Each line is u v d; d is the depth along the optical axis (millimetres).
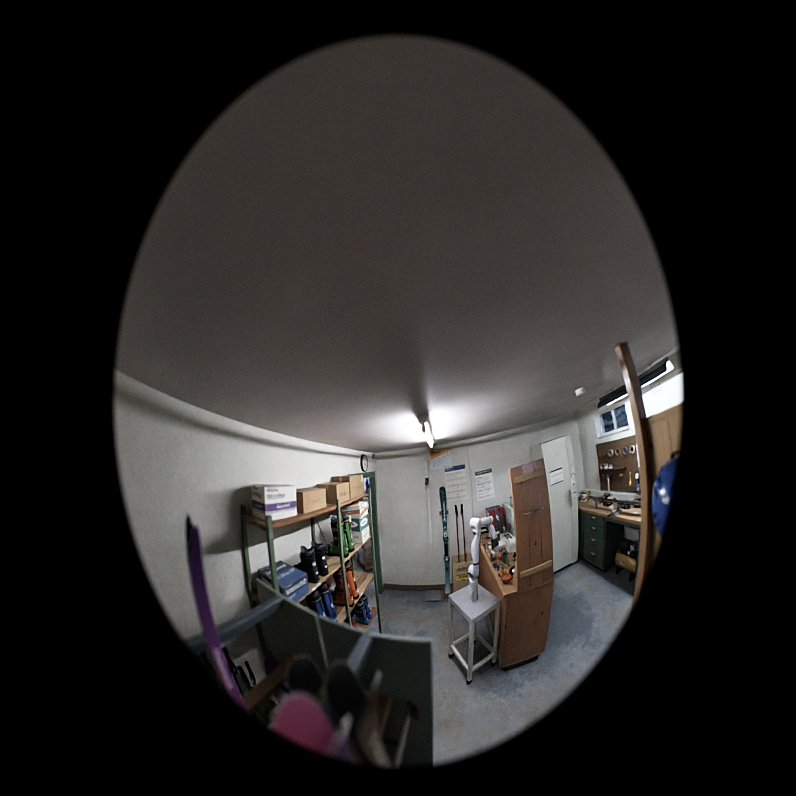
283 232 159
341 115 72
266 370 435
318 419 943
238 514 726
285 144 77
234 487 744
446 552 2523
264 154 75
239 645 363
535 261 211
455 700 629
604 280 184
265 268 192
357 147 102
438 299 307
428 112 75
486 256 222
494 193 139
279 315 281
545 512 1124
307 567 933
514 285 265
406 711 224
